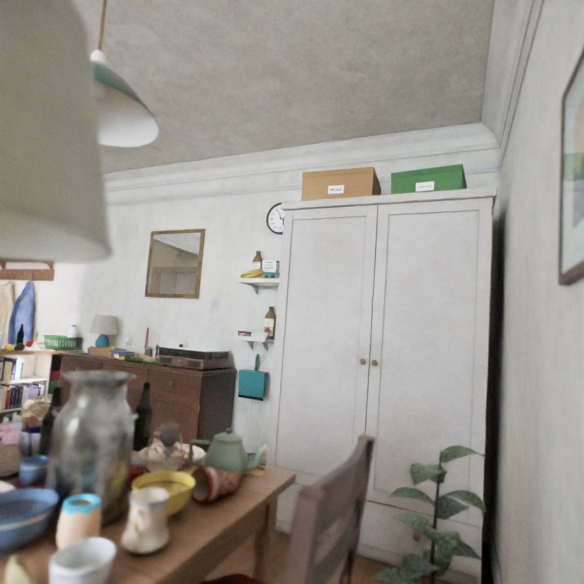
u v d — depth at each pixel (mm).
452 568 1898
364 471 847
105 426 801
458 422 1965
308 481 2236
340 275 2300
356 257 2273
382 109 2462
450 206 2085
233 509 916
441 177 2218
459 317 2016
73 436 778
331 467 2200
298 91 2344
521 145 1657
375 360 2131
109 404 827
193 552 728
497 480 2059
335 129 2745
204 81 2315
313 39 1922
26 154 311
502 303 2166
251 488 1049
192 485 858
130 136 1305
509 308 1857
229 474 993
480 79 2118
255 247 3236
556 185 1012
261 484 1082
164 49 2070
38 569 649
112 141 1322
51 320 4162
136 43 2042
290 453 2306
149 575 654
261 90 2362
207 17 1836
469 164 2631
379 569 1991
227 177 3427
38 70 336
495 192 1993
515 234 1744
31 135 318
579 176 767
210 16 1829
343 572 805
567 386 843
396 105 2408
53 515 769
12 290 4417
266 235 3207
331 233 2351
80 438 779
